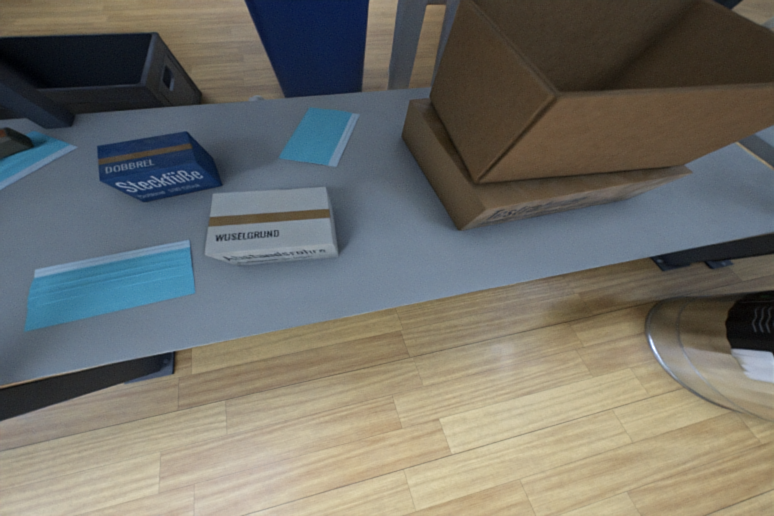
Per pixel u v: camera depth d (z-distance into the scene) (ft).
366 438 1.166
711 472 1.165
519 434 1.200
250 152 1.132
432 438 1.177
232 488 1.065
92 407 1.173
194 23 2.909
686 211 1.086
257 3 1.417
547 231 1.003
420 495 1.081
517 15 0.718
